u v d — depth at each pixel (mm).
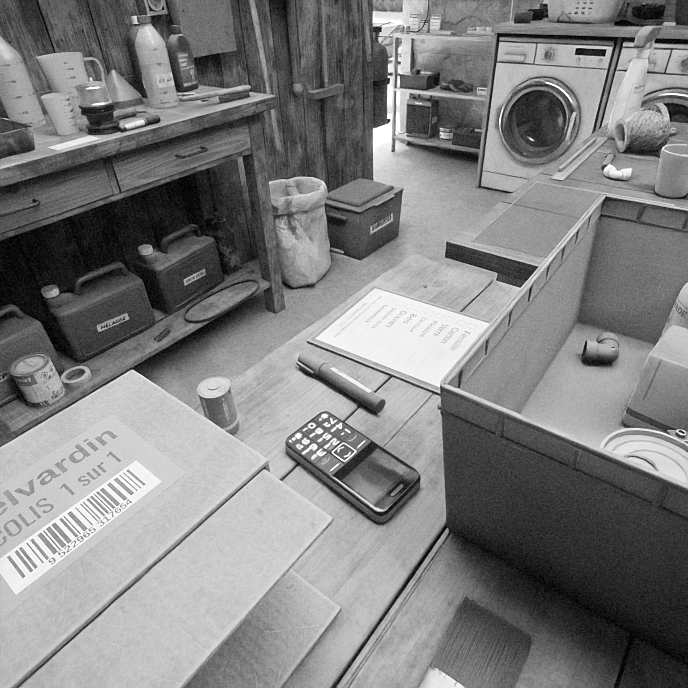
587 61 2549
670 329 485
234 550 286
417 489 460
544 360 558
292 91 2383
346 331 660
